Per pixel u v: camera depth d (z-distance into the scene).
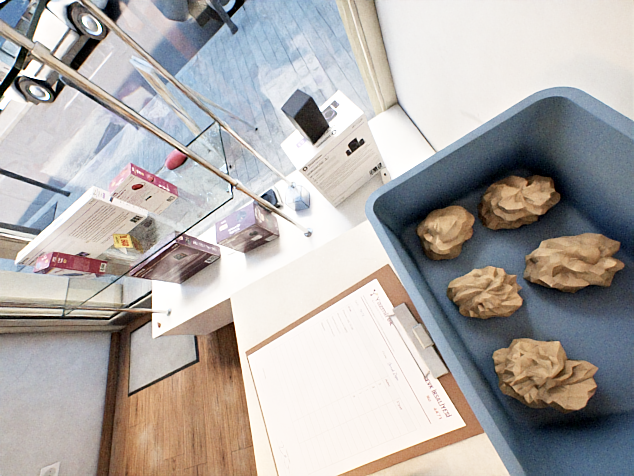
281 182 1.253
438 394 0.326
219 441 1.478
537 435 0.267
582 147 0.268
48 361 1.840
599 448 0.224
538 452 0.243
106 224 0.869
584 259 0.263
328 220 1.056
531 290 0.313
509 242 0.337
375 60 0.886
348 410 0.372
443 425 0.315
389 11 0.679
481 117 0.519
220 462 1.437
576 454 0.227
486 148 0.308
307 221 1.107
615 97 0.273
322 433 0.380
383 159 1.012
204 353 1.729
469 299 0.305
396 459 0.329
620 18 0.236
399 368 0.355
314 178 0.874
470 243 0.358
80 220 0.823
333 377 0.396
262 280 0.525
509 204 0.305
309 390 0.408
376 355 0.375
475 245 0.355
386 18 0.721
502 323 0.317
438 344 0.249
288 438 0.402
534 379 0.253
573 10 0.268
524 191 0.304
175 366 1.817
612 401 0.262
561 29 0.288
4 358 1.691
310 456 0.379
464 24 0.427
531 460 0.229
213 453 1.475
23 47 0.374
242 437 1.415
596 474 0.202
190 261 1.252
